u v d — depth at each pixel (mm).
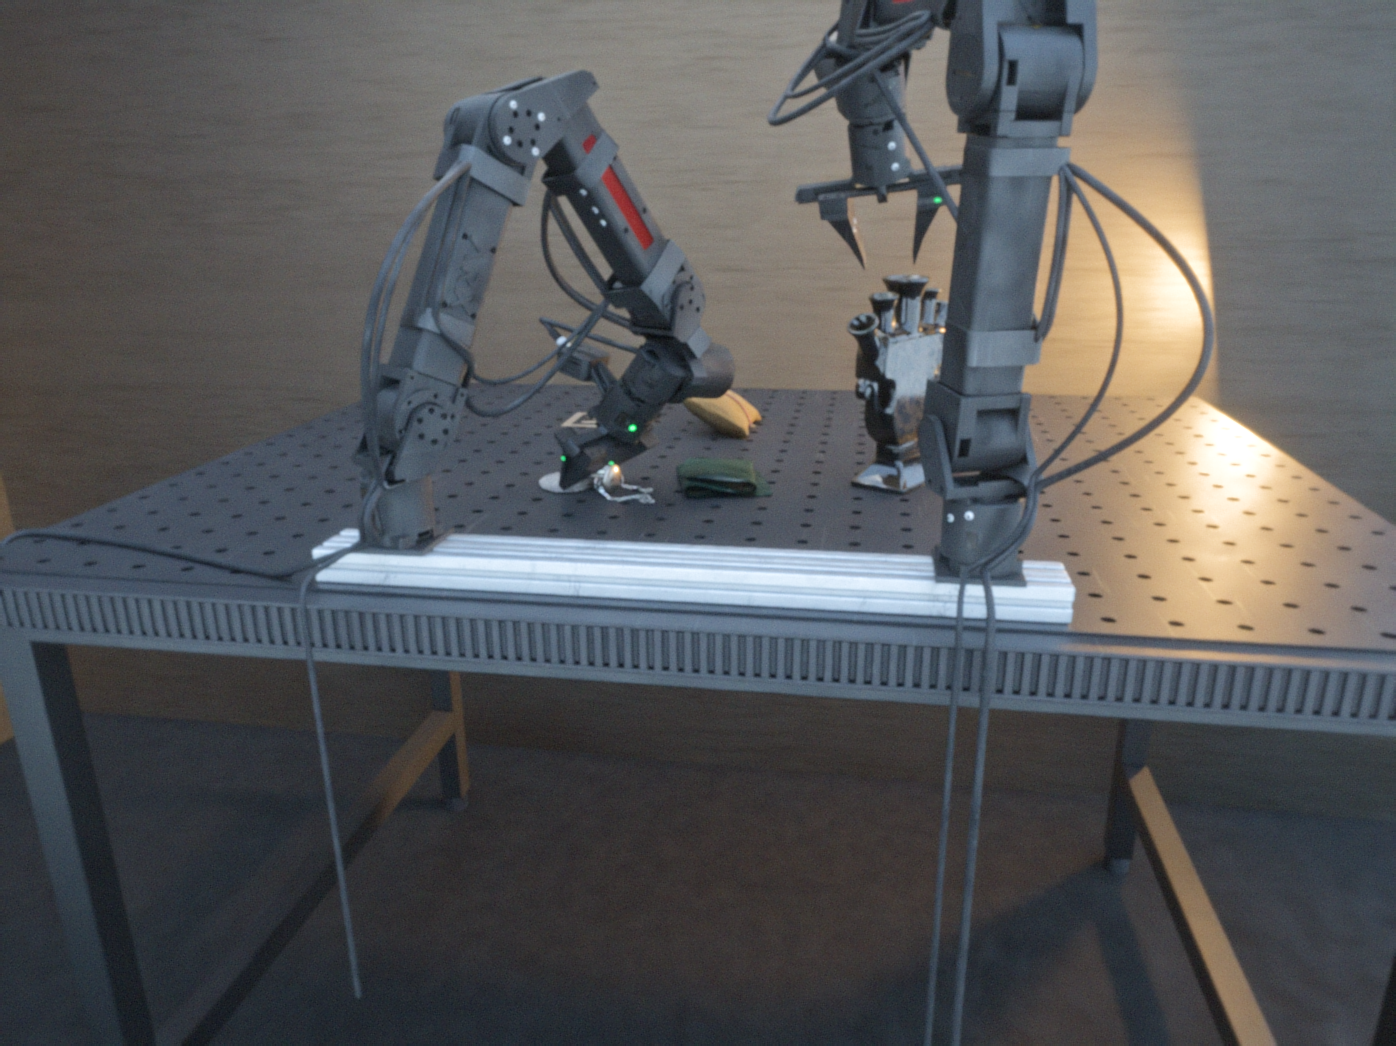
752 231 1882
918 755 2159
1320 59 1643
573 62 1843
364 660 916
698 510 1090
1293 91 1663
